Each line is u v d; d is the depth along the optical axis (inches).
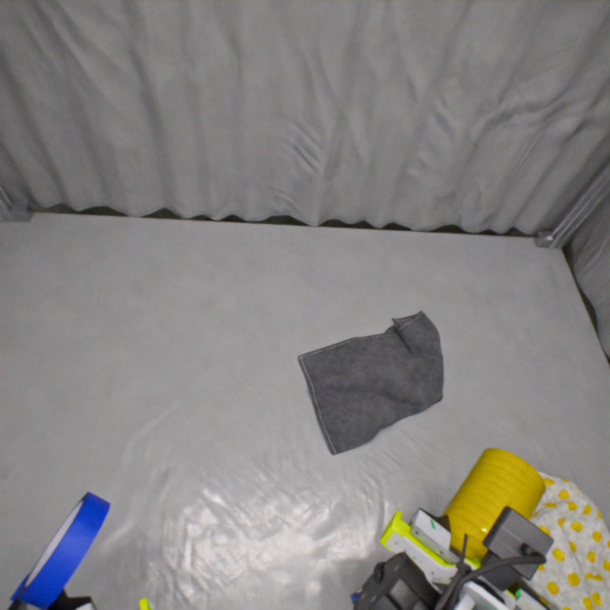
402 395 30.92
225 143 33.61
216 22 26.54
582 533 27.69
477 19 26.57
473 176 37.07
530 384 33.97
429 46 27.58
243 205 38.26
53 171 35.17
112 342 32.37
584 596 25.05
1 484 26.89
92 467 27.88
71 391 30.23
